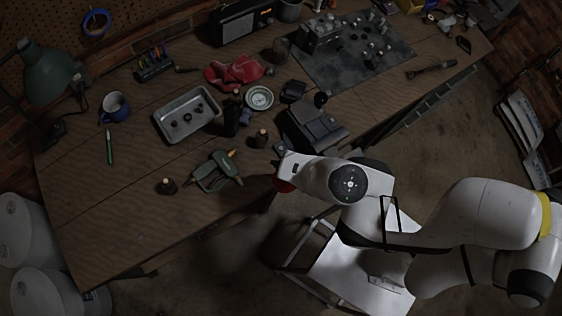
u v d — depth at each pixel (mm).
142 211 885
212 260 1706
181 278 1646
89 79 930
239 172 963
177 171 940
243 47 1125
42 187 854
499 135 2302
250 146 996
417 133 2156
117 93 933
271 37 1158
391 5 1287
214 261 1705
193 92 1002
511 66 2289
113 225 857
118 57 999
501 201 341
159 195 909
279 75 1099
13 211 1036
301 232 1821
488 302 1766
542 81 1981
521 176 2196
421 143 2132
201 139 984
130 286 1583
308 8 1243
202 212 909
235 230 1780
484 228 356
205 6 1042
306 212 1865
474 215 371
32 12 552
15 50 424
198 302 1611
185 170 945
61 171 884
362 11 1282
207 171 923
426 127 2188
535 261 302
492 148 2235
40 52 461
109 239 841
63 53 531
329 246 960
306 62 1129
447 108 2289
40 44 667
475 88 2442
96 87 1003
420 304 1733
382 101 1120
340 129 904
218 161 933
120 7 779
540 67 1906
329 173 525
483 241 365
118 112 912
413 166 2059
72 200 860
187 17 1042
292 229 1821
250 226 1798
